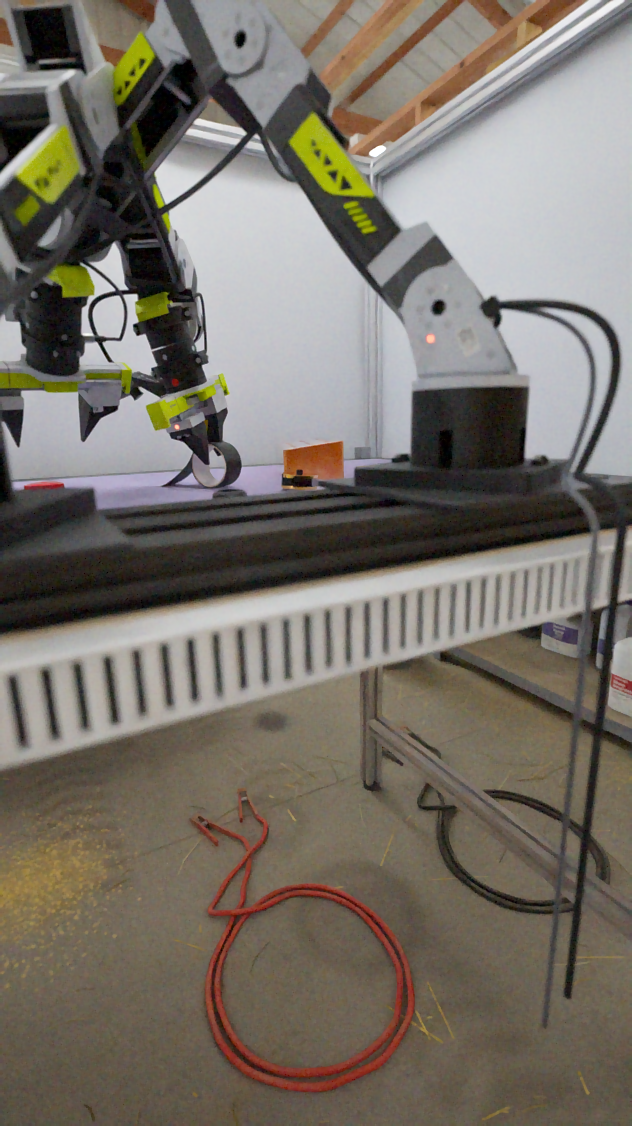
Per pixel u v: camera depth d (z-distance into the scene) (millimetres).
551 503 425
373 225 432
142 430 1098
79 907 1188
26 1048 921
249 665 282
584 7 746
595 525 340
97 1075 880
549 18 2083
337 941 1095
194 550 298
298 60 428
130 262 671
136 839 1379
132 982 1026
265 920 1146
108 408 716
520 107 884
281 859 1304
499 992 990
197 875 1264
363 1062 888
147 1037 933
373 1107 830
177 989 1011
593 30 758
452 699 2022
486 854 1303
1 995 1007
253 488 777
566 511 443
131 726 257
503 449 433
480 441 428
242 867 1284
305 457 831
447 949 1073
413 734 1785
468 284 414
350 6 4949
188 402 733
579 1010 957
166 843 1363
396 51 5274
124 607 287
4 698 230
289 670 297
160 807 1492
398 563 360
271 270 1151
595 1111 818
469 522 391
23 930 1138
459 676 2200
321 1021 950
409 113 2707
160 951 1084
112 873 1276
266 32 429
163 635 256
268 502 452
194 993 1003
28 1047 922
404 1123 810
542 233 882
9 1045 926
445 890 1207
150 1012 972
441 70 5399
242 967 1048
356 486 463
